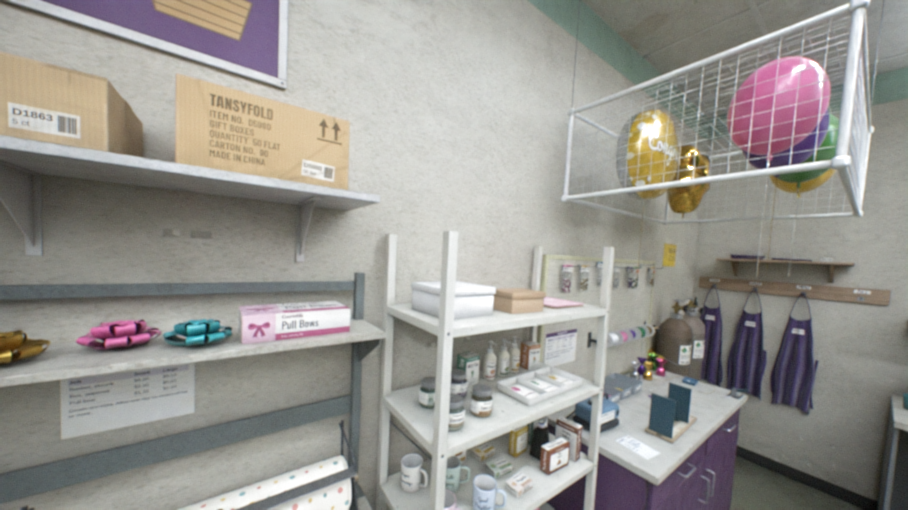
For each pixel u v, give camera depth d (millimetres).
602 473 1396
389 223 1160
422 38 1183
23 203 638
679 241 2833
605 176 2015
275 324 775
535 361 1493
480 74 1358
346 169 797
